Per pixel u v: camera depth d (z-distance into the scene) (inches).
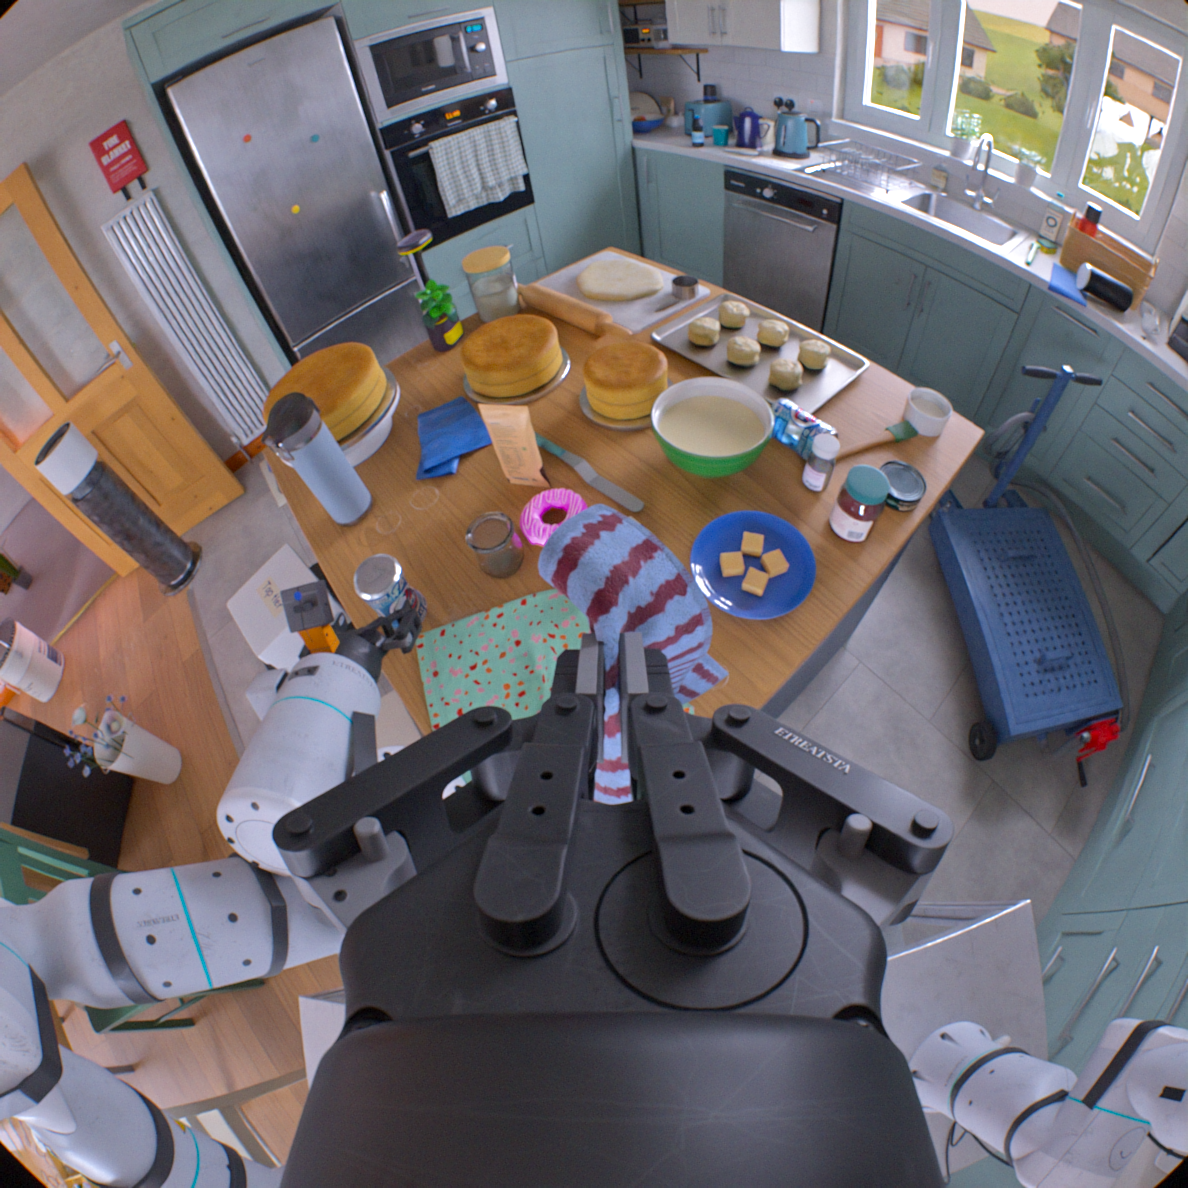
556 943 2.49
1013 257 49.67
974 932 22.41
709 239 90.95
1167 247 37.43
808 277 79.39
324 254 62.56
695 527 31.21
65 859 30.85
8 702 72.92
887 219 60.63
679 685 10.70
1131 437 48.37
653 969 2.36
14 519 114.45
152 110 35.61
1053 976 29.31
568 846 2.94
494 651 28.23
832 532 29.96
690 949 2.43
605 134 79.09
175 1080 35.89
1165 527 49.20
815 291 80.38
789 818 3.89
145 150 45.09
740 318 40.39
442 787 3.95
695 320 40.01
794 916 2.60
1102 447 53.68
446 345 43.72
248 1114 34.99
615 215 94.71
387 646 21.53
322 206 57.19
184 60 29.73
